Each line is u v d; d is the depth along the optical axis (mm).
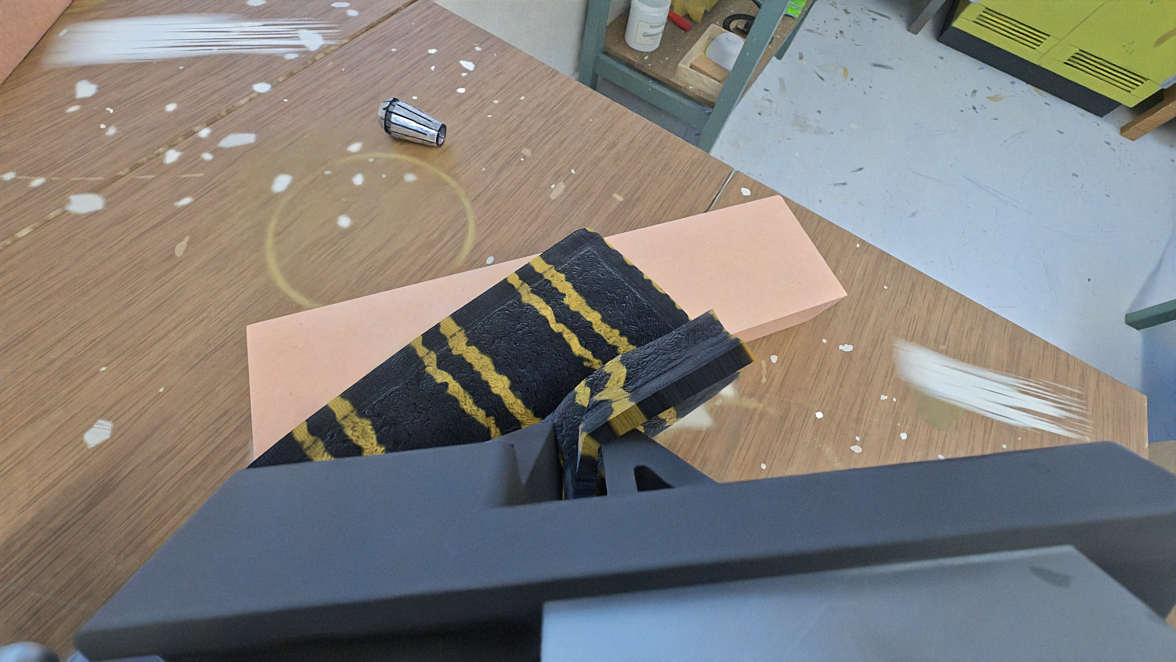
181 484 129
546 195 194
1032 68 1854
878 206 1454
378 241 173
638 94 1289
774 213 171
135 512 125
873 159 1555
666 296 141
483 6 874
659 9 1170
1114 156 1741
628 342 133
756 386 166
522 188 194
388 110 185
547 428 83
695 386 75
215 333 150
